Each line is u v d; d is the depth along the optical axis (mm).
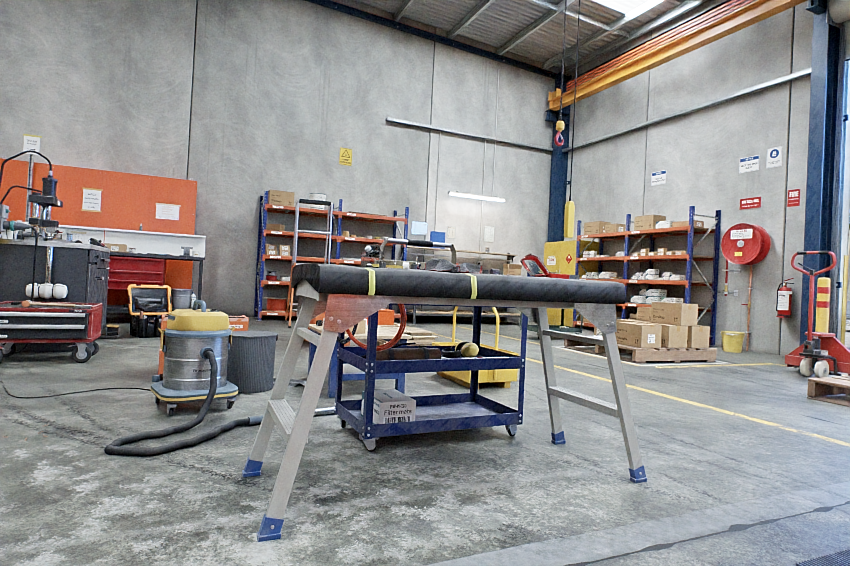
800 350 5105
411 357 2282
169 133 7858
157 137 7792
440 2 8834
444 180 9794
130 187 7252
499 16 9070
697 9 8077
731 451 2419
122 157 7606
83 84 7396
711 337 7554
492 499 1742
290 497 1678
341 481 1830
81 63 7383
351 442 2269
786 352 6615
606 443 2446
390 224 9354
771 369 5305
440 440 2362
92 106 7444
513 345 6280
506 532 1514
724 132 7554
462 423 2311
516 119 10450
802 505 1824
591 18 8870
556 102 10462
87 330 3774
